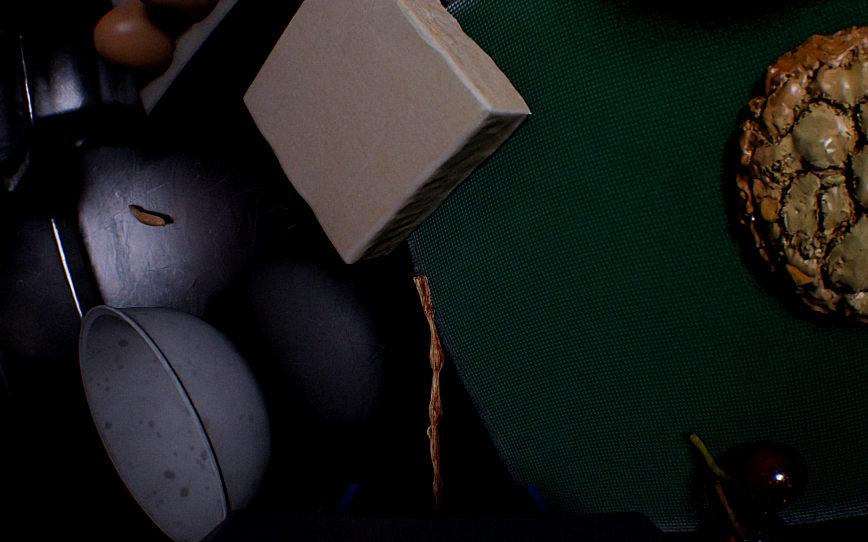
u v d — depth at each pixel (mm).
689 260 186
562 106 199
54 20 365
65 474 429
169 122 342
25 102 336
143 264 403
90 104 388
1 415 416
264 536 113
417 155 206
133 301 428
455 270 242
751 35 154
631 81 182
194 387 284
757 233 162
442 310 251
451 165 207
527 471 245
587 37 187
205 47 306
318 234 287
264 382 345
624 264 200
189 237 356
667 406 202
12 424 422
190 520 354
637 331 203
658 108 179
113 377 377
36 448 416
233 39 291
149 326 298
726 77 163
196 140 329
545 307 222
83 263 476
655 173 186
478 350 245
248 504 312
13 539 393
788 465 159
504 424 247
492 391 246
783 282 162
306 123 235
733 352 183
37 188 465
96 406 371
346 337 293
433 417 264
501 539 114
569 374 223
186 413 402
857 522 163
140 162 374
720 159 171
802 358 168
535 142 208
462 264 240
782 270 160
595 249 205
